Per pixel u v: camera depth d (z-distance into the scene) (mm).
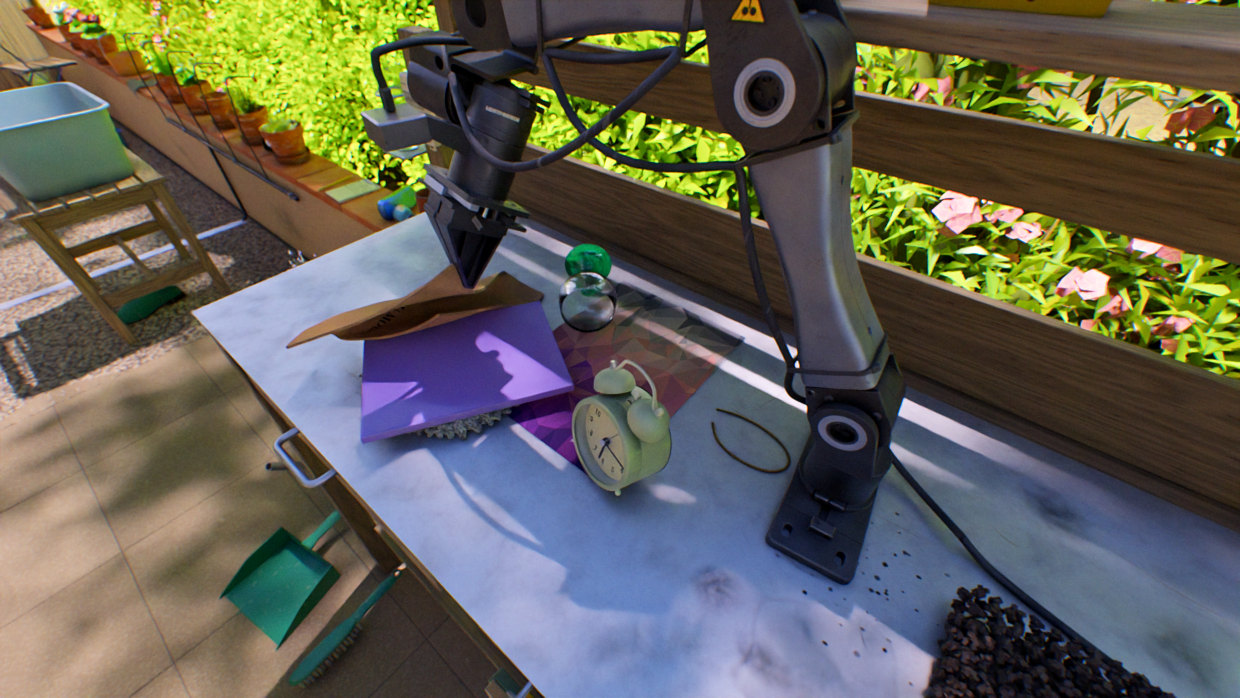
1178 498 483
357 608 1145
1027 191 448
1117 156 400
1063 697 354
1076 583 422
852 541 439
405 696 1065
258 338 664
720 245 699
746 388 592
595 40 1371
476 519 468
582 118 1540
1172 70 263
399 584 1239
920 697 363
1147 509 473
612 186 773
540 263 797
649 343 651
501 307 650
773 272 666
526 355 592
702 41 316
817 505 466
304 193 1913
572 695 365
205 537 1333
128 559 1289
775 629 397
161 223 2244
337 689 1075
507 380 561
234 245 2461
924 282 547
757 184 336
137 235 2203
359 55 1987
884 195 1090
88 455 1532
